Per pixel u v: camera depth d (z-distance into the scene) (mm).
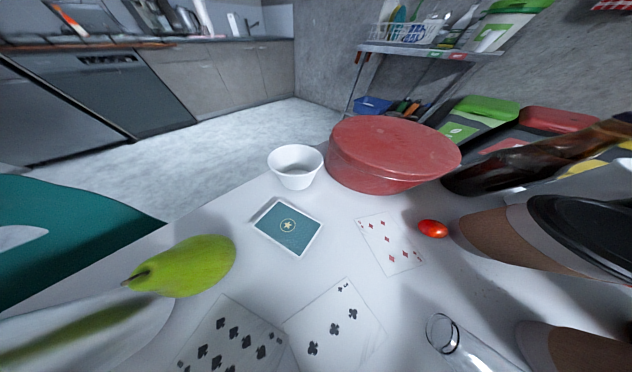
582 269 106
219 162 1218
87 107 1076
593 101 811
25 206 249
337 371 118
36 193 245
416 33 827
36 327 75
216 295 151
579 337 109
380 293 155
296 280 161
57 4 923
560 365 106
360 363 121
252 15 1717
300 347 127
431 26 939
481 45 727
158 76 1237
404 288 158
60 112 989
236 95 1780
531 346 122
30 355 68
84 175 1080
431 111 1040
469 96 1003
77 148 1159
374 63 1371
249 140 1469
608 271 93
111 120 1192
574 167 785
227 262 143
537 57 829
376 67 1330
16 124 912
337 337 132
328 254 181
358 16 1214
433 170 167
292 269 168
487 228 153
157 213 874
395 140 212
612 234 102
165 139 1448
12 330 70
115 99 1125
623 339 135
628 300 155
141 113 1282
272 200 236
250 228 190
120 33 1145
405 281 163
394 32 983
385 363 122
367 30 1238
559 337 114
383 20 958
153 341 128
